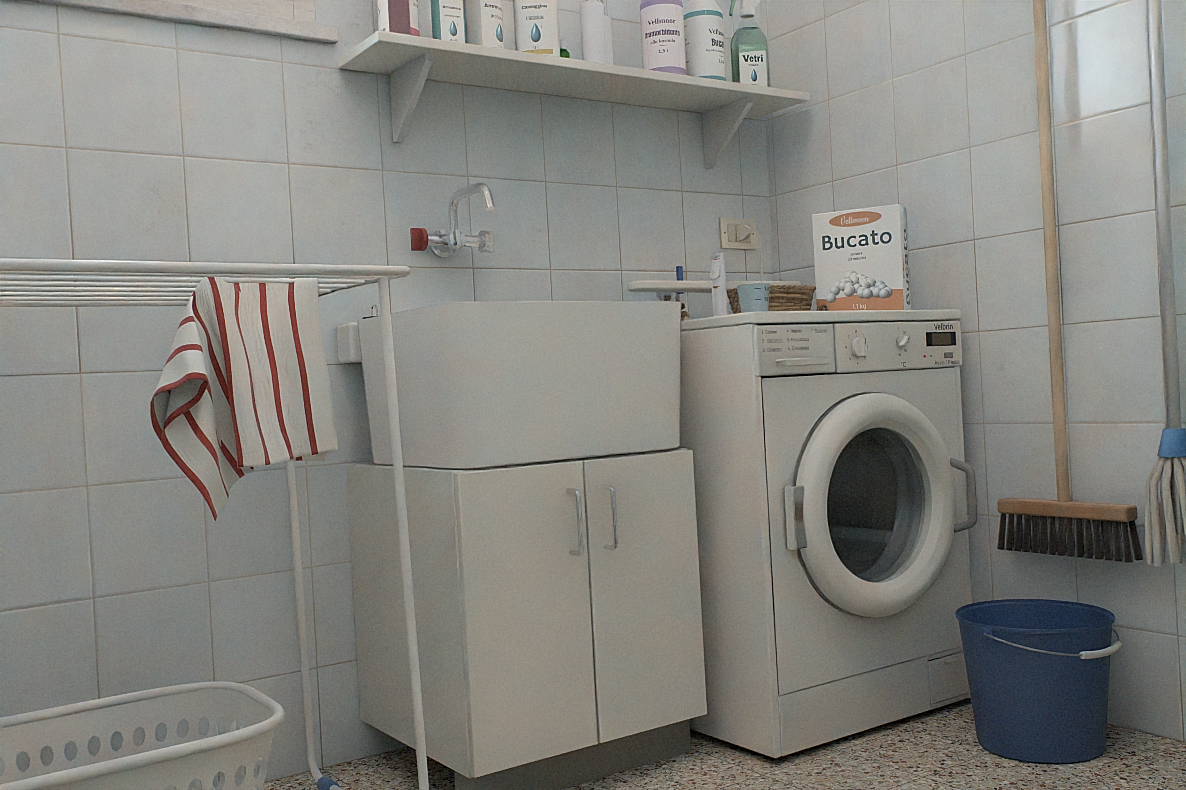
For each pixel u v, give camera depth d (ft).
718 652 7.275
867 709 7.362
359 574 7.355
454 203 7.687
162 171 6.863
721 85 8.551
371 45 7.062
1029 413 7.732
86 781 4.960
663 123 9.071
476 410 6.214
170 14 6.850
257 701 5.945
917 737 7.309
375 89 7.664
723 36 8.881
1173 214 6.859
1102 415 7.297
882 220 7.926
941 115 8.205
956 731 7.390
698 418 7.320
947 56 8.138
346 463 7.483
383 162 7.684
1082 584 7.475
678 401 7.048
